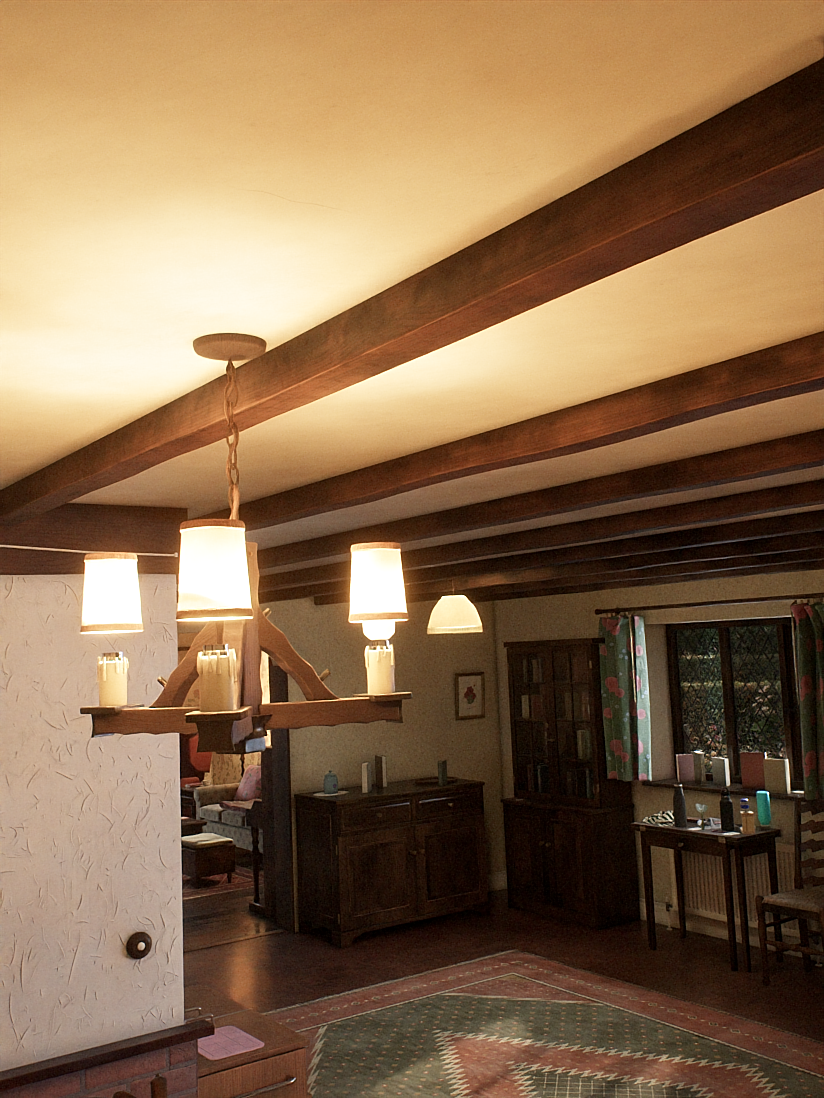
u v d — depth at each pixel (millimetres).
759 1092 4539
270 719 1445
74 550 2864
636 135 935
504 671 8650
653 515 3519
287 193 1020
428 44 783
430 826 7505
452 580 6029
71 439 2080
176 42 768
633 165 978
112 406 1829
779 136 855
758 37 794
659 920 7291
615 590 7694
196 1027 2913
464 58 803
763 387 1636
